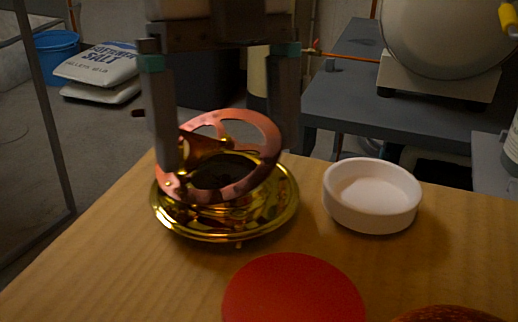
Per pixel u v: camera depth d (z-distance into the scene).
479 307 0.323
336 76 1.261
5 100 2.542
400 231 0.386
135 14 2.768
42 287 0.331
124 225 0.386
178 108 2.501
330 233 0.382
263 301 0.301
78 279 0.338
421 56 0.987
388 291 0.333
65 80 2.697
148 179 0.441
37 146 2.159
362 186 0.408
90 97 2.463
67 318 0.310
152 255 0.358
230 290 0.308
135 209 0.404
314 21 2.410
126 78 2.468
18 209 1.784
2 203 1.812
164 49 0.300
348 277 0.343
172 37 0.296
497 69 1.031
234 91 2.634
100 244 0.368
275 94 0.368
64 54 2.604
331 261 0.356
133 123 2.355
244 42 0.298
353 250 0.366
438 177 1.866
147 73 0.307
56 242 0.369
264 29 0.299
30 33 1.380
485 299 0.329
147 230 0.382
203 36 0.304
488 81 1.045
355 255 0.362
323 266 0.328
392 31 1.004
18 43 2.641
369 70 1.299
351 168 0.417
